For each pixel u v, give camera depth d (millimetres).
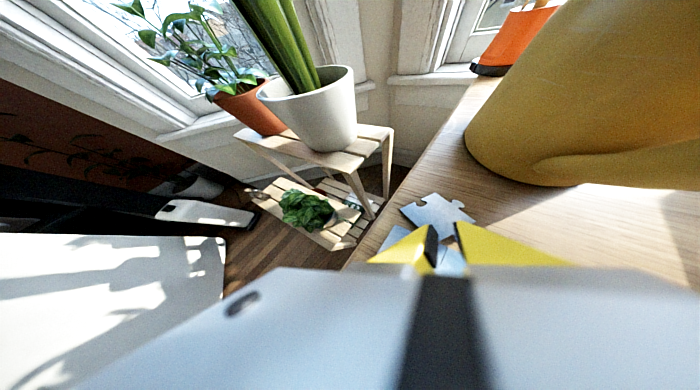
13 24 295
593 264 74
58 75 361
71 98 419
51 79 366
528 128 81
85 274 436
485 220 96
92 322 403
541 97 72
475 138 120
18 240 385
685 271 67
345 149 285
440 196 109
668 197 86
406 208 107
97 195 761
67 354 355
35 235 408
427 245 56
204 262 721
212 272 725
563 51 62
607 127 60
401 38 403
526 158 89
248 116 307
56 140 733
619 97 53
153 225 982
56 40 333
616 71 51
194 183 995
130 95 433
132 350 428
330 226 431
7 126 638
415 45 404
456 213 99
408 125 689
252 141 374
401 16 366
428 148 147
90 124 781
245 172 895
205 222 688
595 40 54
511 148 93
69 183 746
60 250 426
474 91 196
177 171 1144
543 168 81
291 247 800
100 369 376
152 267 561
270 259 780
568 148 73
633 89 50
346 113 213
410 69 462
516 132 87
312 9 347
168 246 640
